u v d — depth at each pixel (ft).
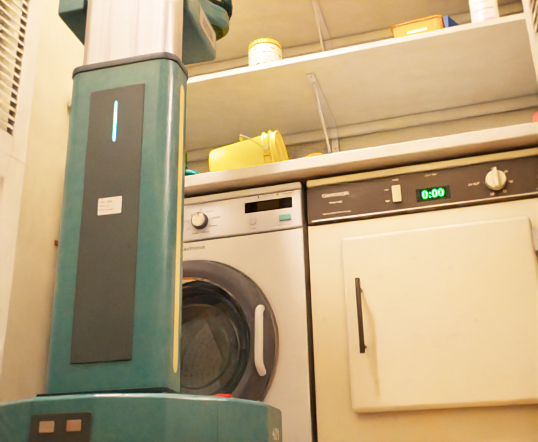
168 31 4.543
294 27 8.502
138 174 4.130
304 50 8.797
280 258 5.654
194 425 3.414
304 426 5.147
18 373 6.353
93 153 4.266
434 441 4.849
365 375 5.023
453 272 5.085
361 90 7.554
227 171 5.924
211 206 5.988
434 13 8.306
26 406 3.429
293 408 5.216
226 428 3.497
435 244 5.194
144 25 4.580
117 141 4.251
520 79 7.415
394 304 5.134
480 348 4.852
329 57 6.968
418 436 4.891
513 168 5.314
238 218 5.872
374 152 5.578
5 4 6.151
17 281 6.502
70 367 3.823
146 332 3.779
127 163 4.177
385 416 5.002
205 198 6.044
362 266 5.304
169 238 4.006
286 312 5.485
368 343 5.094
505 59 7.063
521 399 4.670
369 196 5.585
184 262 5.746
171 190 4.117
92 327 3.864
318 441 5.081
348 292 5.268
